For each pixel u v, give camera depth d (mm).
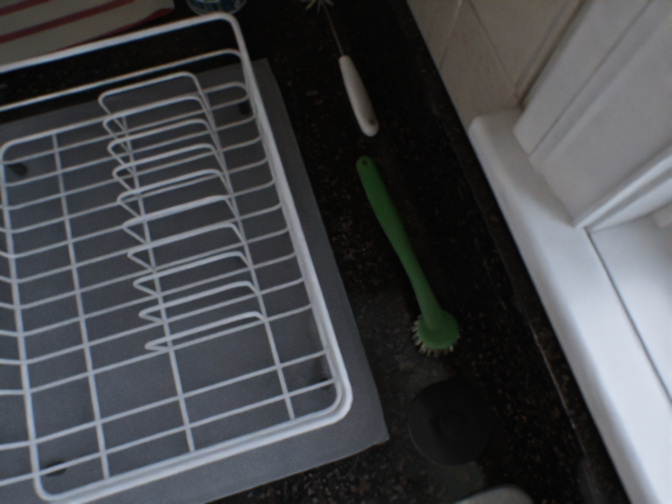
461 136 468
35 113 594
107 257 509
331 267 528
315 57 616
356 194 559
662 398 293
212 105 590
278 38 625
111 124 583
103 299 519
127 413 462
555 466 448
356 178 565
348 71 582
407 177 565
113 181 536
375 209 536
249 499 465
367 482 469
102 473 468
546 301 323
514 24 332
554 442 434
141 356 478
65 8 635
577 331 306
